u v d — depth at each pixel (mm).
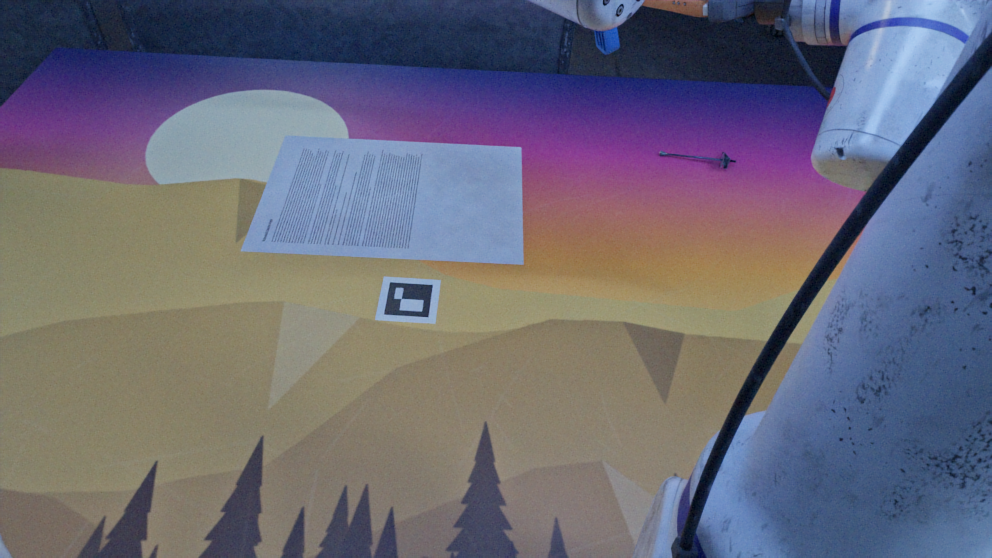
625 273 1012
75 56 1364
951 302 235
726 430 306
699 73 2848
